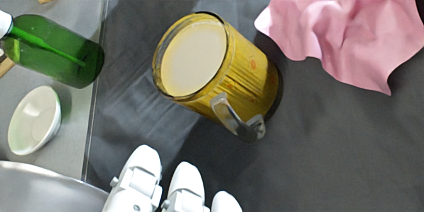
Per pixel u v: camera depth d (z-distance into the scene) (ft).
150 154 0.582
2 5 2.597
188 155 1.475
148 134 1.603
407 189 1.095
